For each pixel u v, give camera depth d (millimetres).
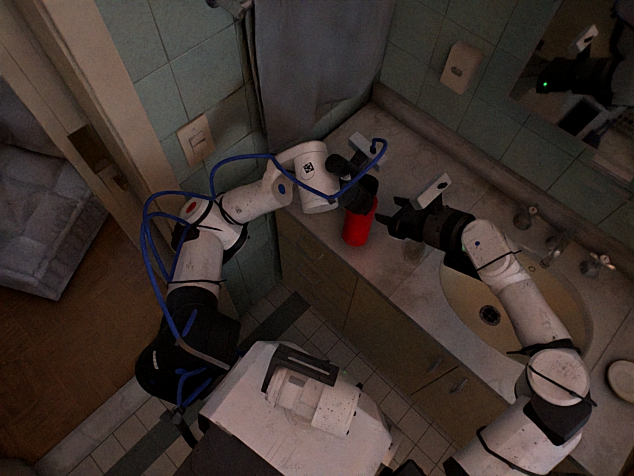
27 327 1901
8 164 2027
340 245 1195
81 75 671
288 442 606
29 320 1916
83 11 602
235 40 849
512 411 629
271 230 1580
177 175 979
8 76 723
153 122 826
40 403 1760
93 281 2008
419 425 1761
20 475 1543
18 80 738
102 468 1661
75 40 618
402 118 1397
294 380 552
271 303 1984
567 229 1117
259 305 1977
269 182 796
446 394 1385
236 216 853
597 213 1136
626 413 1014
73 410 1751
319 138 1393
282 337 1911
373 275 1156
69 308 1946
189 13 732
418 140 1378
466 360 1059
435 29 1122
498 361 1060
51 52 692
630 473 1323
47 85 779
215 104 926
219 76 878
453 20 1069
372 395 1809
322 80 1083
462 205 1268
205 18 762
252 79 964
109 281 2010
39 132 1903
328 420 533
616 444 983
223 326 704
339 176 753
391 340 1426
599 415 1010
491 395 1138
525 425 604
